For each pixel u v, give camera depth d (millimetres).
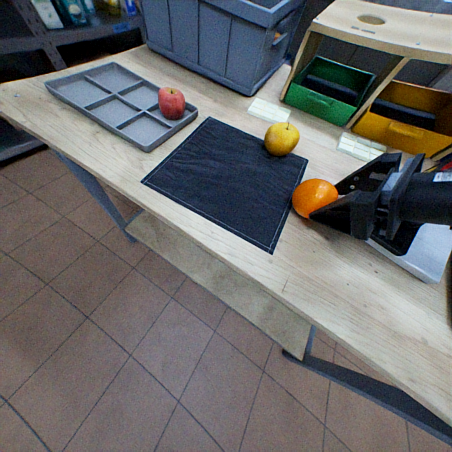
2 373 851
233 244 324
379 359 268
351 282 316
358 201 234
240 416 853
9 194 1242
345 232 277
